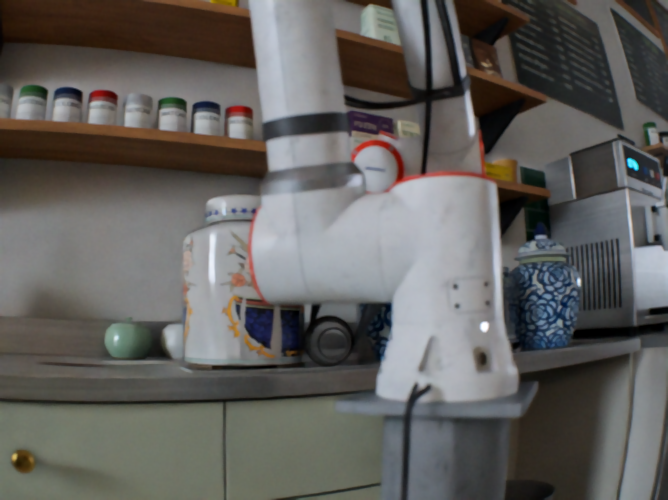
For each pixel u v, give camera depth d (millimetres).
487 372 467
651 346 1195
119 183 1246
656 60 2486
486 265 496
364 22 1406
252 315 842
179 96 1323
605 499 1198
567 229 1612
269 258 572
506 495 1360
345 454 844
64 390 690
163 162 1237
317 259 551
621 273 1388
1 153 1112
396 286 534
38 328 1127
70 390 693
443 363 475
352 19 1553
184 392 751
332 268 547
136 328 1084
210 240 862
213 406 775
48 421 686
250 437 790
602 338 1443
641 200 1402
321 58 542
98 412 714
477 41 1571
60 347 1141
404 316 521
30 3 1010
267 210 581
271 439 802
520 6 1887
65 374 704
